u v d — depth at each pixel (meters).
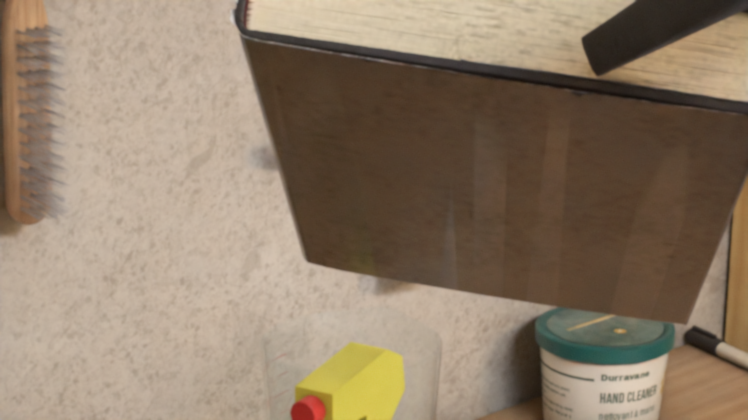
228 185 1.279
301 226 0.685
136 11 1.198
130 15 1.195
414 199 0.628
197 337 1.291
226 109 1.264
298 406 1.022
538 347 1.529
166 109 1.231
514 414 1.498
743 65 0.518
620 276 0.668
